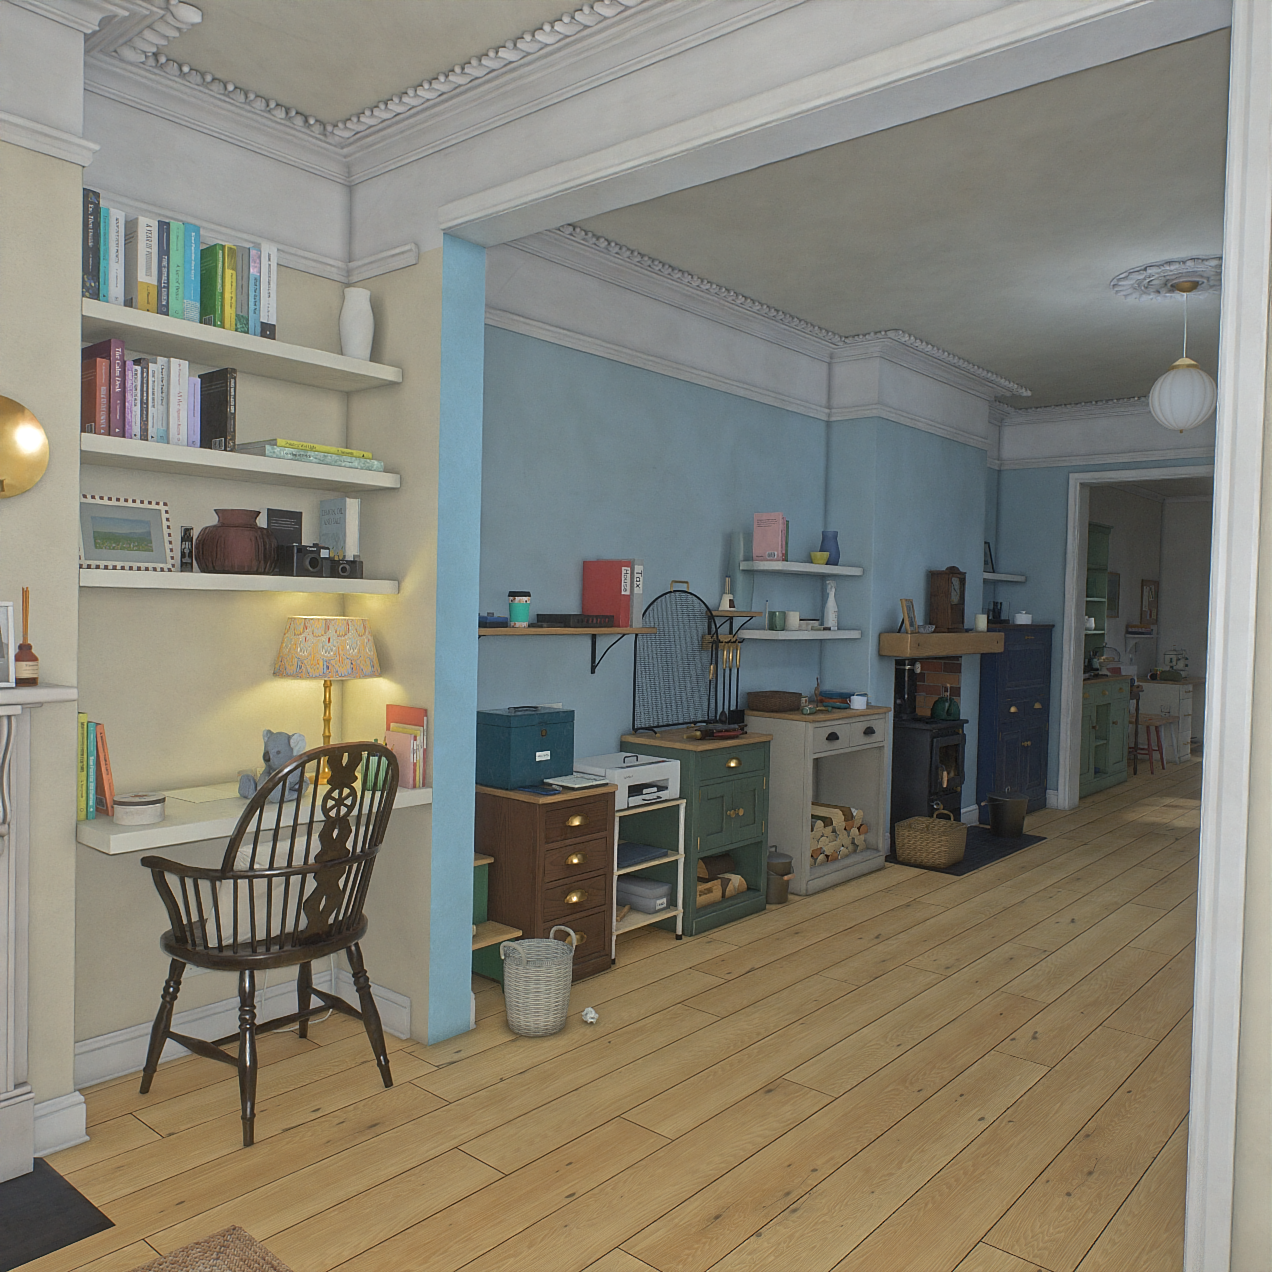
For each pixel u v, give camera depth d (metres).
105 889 2.984
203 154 3.123
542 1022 3.341
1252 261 1.786
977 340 5.593
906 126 3.135
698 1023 3.492
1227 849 1.816
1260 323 1.778
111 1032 3.010
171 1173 2.516
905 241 4.115
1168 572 11.040
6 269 2.466
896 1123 2.849
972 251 4.211
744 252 4.287
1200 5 1.913
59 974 2.611
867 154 3.334
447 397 3.231
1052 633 7.496
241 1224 2.319
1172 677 10.010
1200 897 1.851
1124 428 7.177
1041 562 7.543
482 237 3.229
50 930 2.592
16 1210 2.336
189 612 3.141
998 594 7.747
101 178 2.907
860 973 4.007
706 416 5.033
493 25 2.637
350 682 3.520
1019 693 7.063
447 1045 3.273
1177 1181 2.587
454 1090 2.975
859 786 5.745
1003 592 7.723
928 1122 2.855
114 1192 2.430
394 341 3.355
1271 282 1.787
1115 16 1.954
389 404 3.373
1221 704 1.826
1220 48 2.663
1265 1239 1.800
